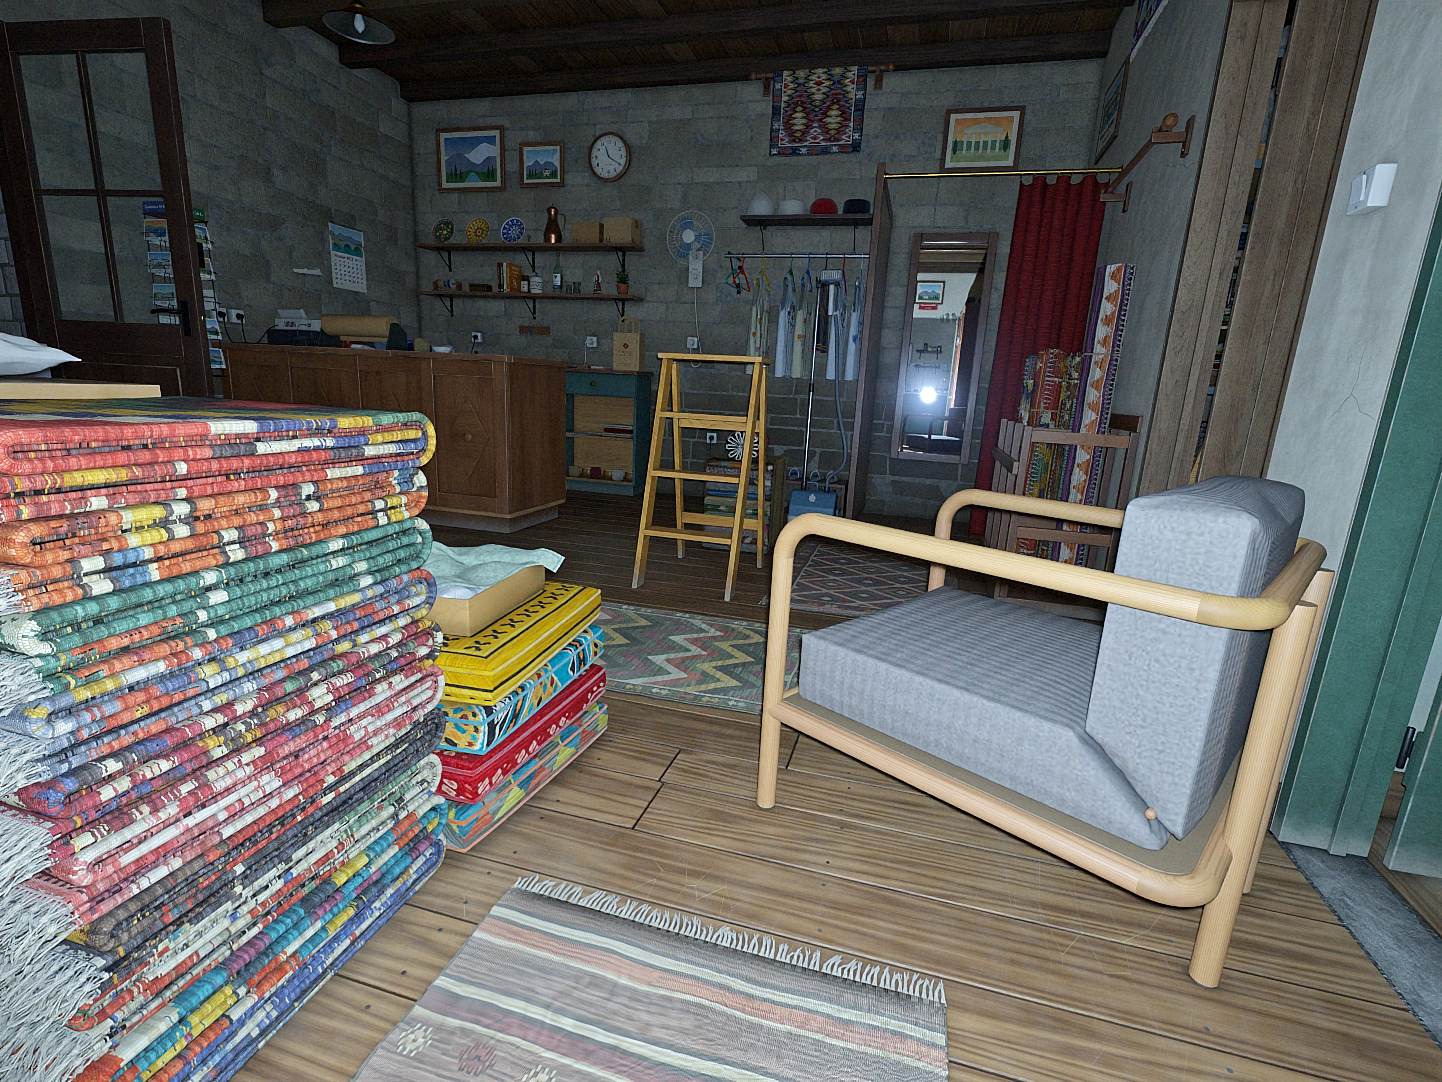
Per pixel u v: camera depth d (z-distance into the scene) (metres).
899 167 4.354
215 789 0.741
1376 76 1.332
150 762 0.679
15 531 0.555
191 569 0.693
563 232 5.045
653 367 5.074
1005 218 4.254
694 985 0.963
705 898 1.133
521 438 3.618
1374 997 1.009
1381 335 1.226
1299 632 0.878
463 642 1.213
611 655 2.100
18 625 0.565
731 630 2.370
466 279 5.340
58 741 0.600
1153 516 0.878
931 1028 0.917
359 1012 0.901
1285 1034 0.941
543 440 3.831
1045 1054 0.894
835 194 4.489
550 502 3.980
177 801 0.707
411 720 1.029
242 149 3.997
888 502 4.811
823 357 4.728
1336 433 1.325
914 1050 0.885
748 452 2.736
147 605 0.662
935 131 4.259
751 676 2.002
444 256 5.349
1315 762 1.320
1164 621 0.881
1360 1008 0.989
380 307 5.118
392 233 5.150
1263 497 0.984
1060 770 0.991
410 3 3.769
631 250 4.892
